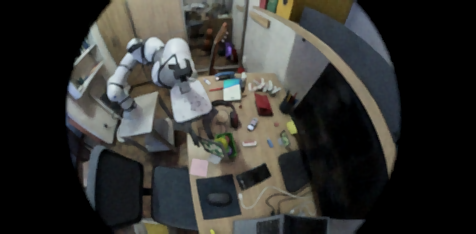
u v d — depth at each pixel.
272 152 0.546
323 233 0.168
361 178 0.151
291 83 0.705
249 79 0.806
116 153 0.367
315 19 0.154
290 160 0.511
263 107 0.600
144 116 0.773
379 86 0.071
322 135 0.318
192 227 0.483
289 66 0.685
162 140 0.883
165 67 0.230
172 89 0.282
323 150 0.311
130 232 0.536
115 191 0.271
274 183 0.466
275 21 0.671
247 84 0.777
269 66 0.968
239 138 0.578
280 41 0.703
